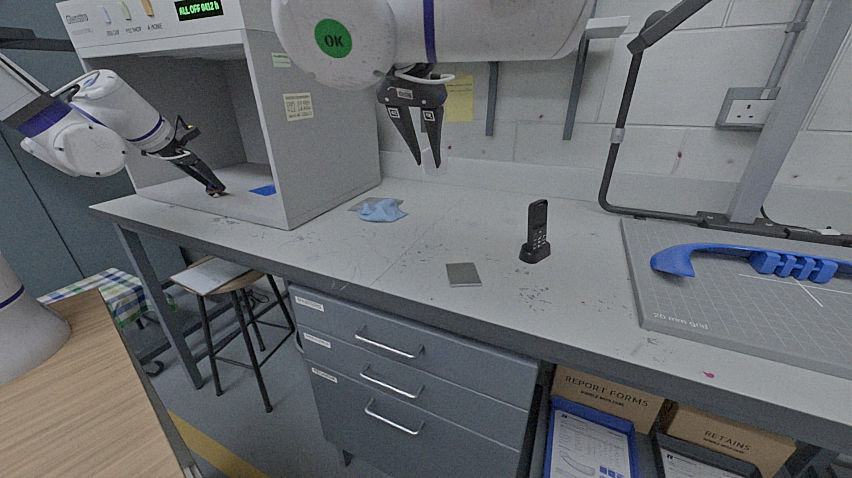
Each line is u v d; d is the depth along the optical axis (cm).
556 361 53.7
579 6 23.0
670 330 47.9
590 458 99.2
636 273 60.2
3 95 51.1
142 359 144.8
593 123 95.3
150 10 72.4
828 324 47.2
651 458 99.6
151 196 108.2
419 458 82.8
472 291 59.3
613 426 108.4
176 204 103.2
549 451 101.7
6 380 51.9
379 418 75.9
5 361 51.7
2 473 39.8
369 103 105.3
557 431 107.0
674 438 100.2
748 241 70.7
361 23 24.0
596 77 90.5
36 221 159.3
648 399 100.3
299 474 113.7
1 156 146.0
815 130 76.4
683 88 83.5
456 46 26.4
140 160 109.9
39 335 56.0
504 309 54.5
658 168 92.9
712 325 47.4
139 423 45.4
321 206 93.3
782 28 72.3
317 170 89.2
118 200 109.7
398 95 47.7
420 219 90.1
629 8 81.8
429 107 47.6
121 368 54.3
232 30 65.6
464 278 62.1
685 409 97.0
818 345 43.6
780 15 71.6
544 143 103.3
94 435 44.0
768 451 90.2
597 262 67.6
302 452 120.4
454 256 71.0
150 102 109.6
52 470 40.1
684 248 62.0
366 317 68.6
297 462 117.3
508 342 51.8
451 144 117.0
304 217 88.0
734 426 92.1
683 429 99.5
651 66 84.5
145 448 42.3
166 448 42.2
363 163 108.3
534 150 105.5
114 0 76.9
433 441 76.8
